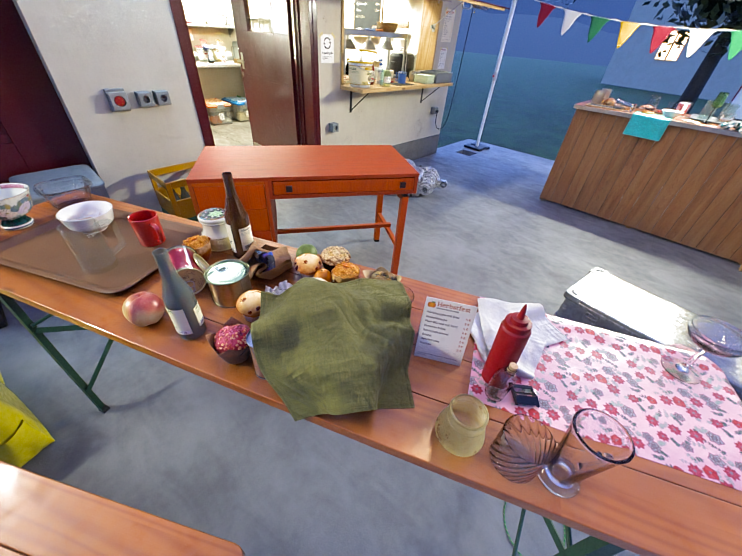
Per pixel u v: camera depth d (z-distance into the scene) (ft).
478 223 9.674
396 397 2.067
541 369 2.317
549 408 2.070
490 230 9.362
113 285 2.745
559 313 5.606
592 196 10.337
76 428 4.203
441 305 2.138
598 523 1.580
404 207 6.153
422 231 9.061
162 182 6.351
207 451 4.085
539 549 3.485
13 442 3.570
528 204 11.069
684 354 2.502
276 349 1.930
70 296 2.620
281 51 8.967
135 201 7.111
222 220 3.098
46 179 5.566
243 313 2.407
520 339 1.865
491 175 13.245
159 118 6.717
